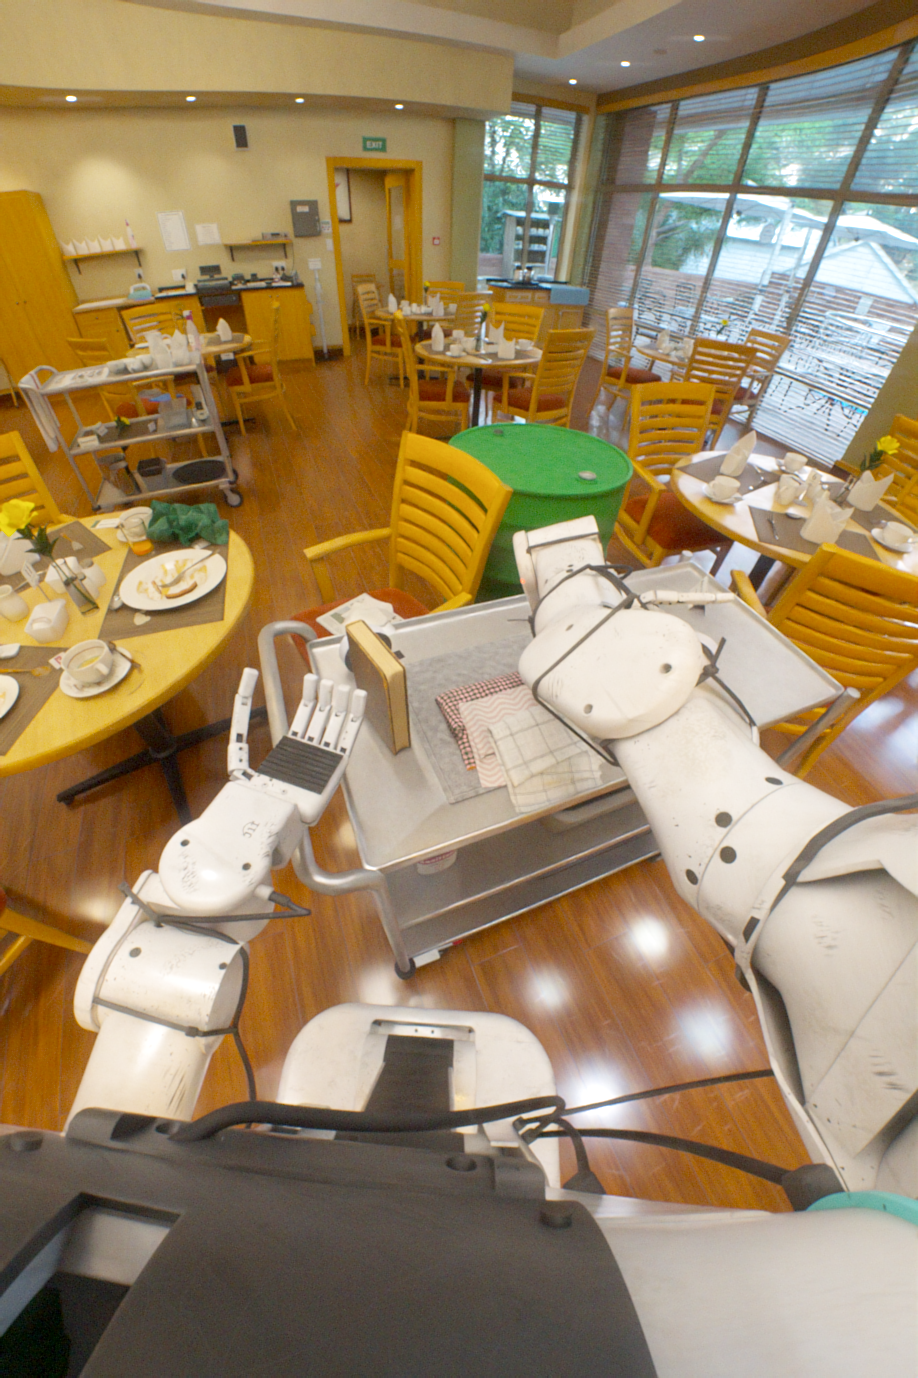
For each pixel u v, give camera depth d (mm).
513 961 1225
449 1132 383
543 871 878
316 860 1392
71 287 4245
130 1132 85
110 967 276
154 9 2787
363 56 3382
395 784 643
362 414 4191
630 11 2852
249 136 3943
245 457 3441
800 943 155
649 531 1984
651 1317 50
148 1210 61
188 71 3087
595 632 304
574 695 285
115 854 1365
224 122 3784
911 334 2910
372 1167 86
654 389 1854
